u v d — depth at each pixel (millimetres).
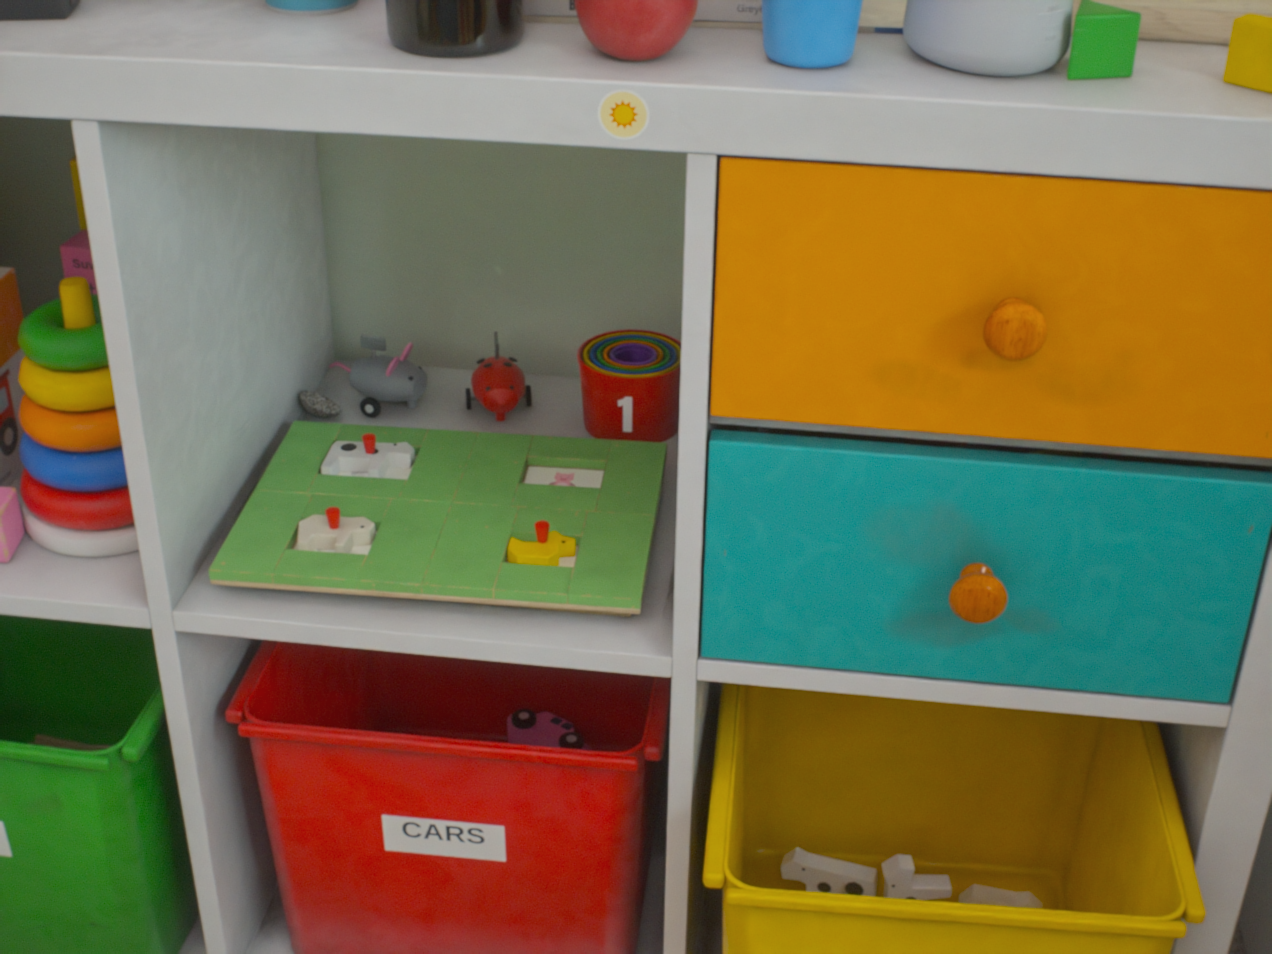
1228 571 994
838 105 883
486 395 1327
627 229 1372
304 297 1346
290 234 1299
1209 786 1082
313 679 1355
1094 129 870
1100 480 975
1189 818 1130
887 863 1317
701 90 888
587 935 1258
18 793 1183
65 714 1550
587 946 1265
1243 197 880
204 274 1128
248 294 1217
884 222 914
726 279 943
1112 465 978
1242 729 1047
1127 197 888
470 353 1450
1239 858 1098
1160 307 917
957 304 932
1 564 1162
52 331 1118
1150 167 876
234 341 1196
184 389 1109
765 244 929
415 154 1364
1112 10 897
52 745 1480
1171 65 935
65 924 1253
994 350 911
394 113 918
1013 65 895
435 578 1113
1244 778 1065
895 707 1346
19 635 1514
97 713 1543
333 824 1227
